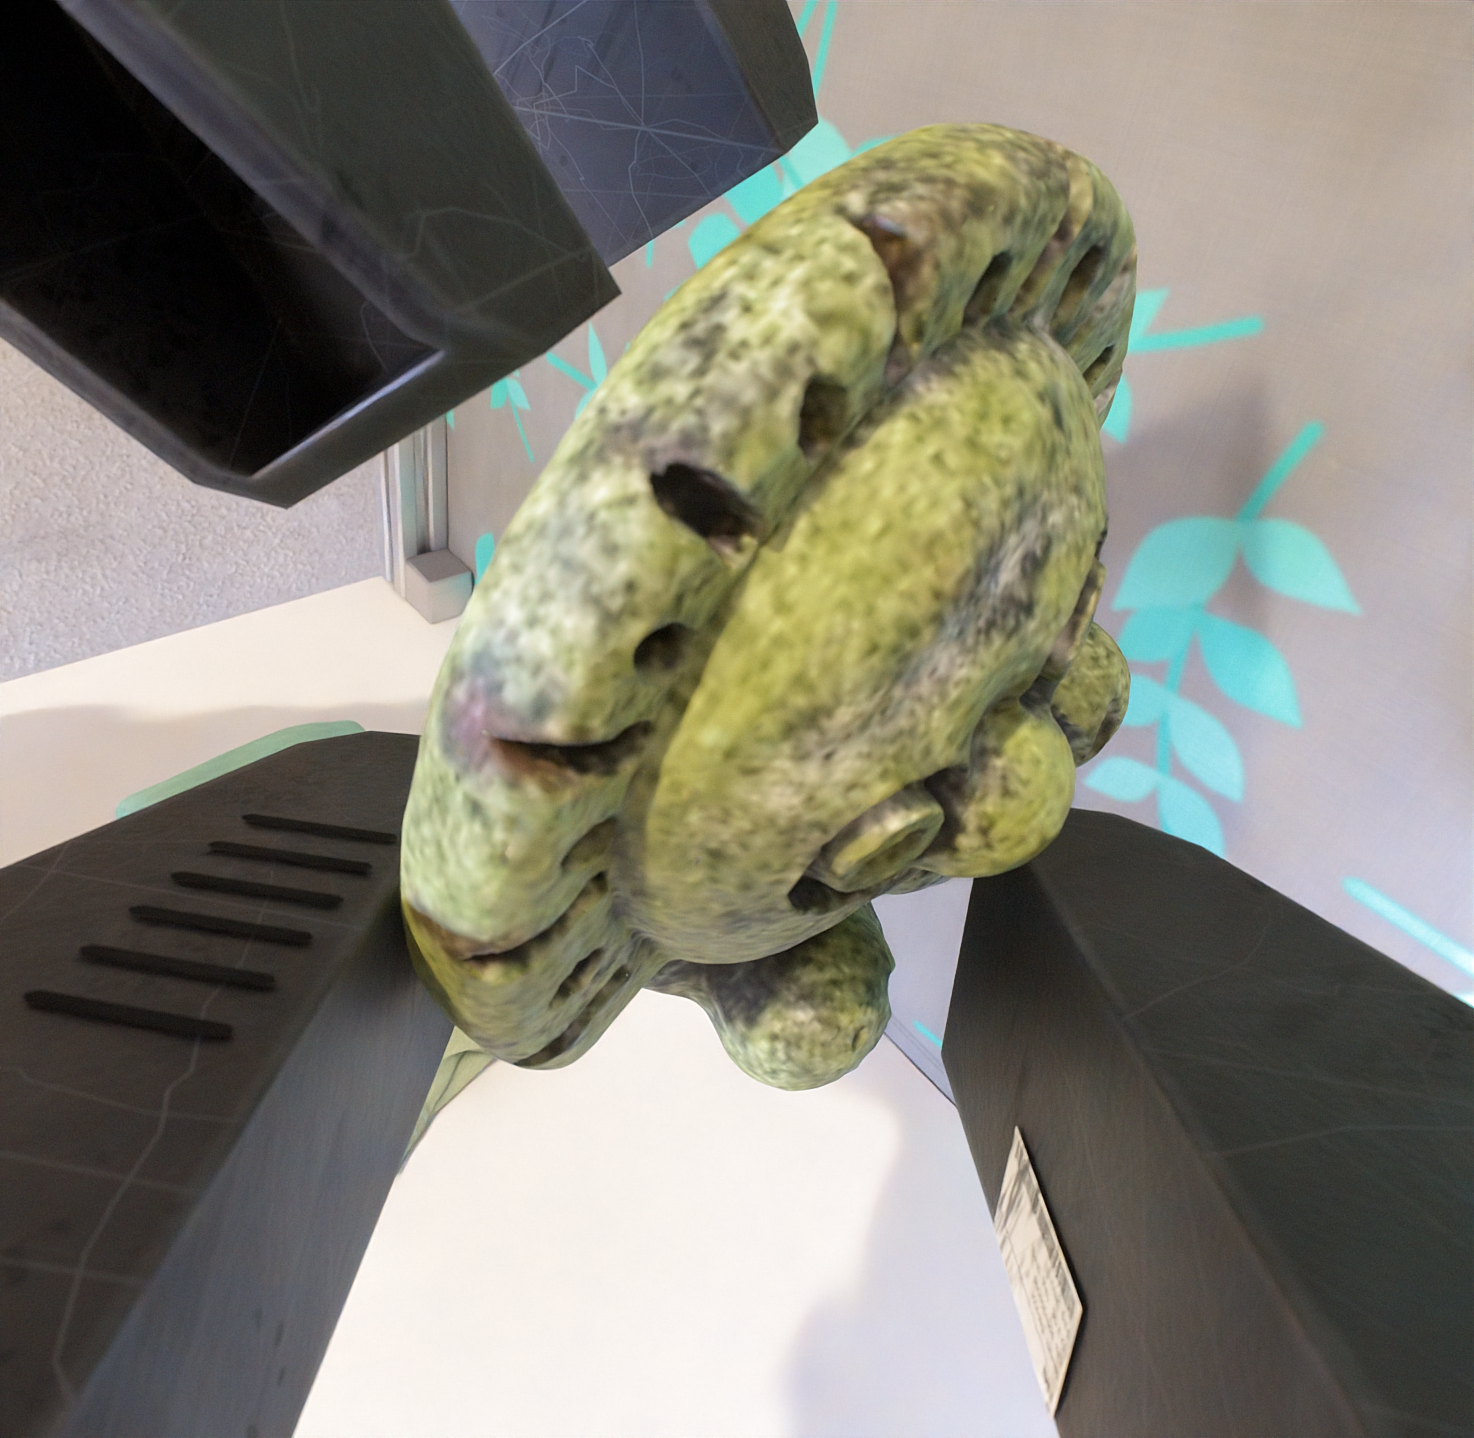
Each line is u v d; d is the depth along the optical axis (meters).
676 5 0.087
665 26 0.088
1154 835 0.088
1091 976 0.067
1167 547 0.263
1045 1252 0.069
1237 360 0.237
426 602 0.597
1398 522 0.221
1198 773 0.274
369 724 0.537
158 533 0.823
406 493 0.585
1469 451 0.207
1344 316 0.218
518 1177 0.362
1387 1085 0.058
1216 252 0.235
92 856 0.074
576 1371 0.318
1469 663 0.218
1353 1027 0.063
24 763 0.506
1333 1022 0.064
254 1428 0.055
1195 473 0.252
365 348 0.074
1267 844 0.264
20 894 0.068
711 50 0.087
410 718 0.542
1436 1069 0.060
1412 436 0.214
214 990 0.060
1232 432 0.243
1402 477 0.218
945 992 0.377
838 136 0.309
